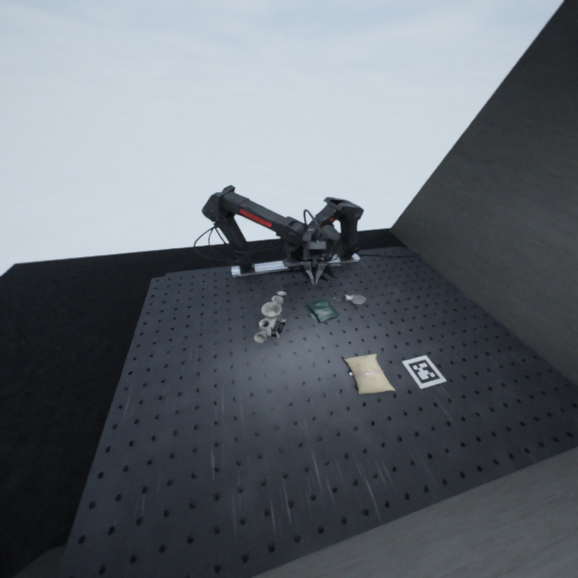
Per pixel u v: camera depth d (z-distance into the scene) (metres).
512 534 0.463
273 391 0.523
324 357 0.593
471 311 0.738
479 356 0.611
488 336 0.663
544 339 1.364
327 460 0.436
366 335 0.651
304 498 0.388
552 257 1.239
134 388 0.517
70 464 0.943
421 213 2.085
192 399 0.503
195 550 0.340
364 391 0.511
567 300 1.219
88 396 1.148
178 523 0.361
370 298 0.769
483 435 0.469
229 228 0.570
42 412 1.086
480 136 1.451
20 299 1.633
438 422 0.485
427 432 0.470
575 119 1.044
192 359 0.577
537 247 1.294
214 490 0.392
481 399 0.524
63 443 0.997
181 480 0.400
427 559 0.449
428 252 2.111
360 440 0.455
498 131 1.349
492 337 0.661
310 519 0.369
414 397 0.523
